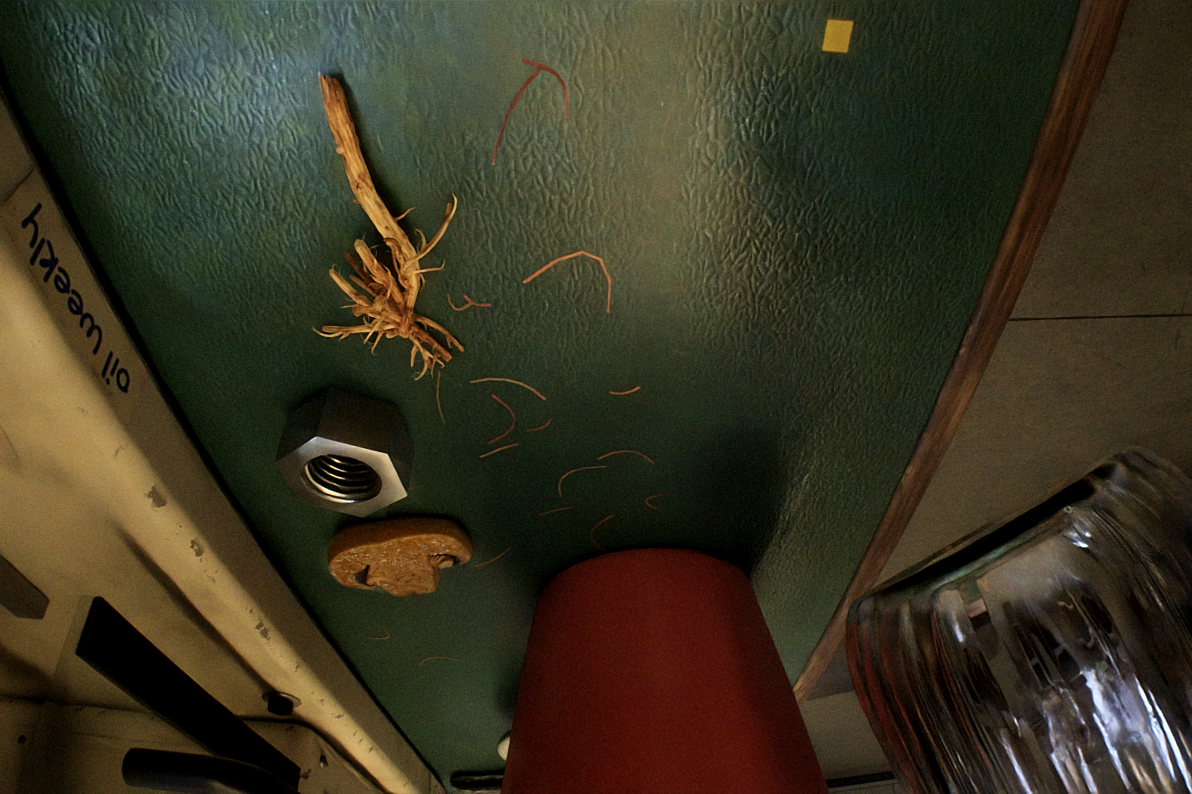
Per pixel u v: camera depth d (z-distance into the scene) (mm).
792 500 223
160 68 120
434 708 353
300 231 148
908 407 193
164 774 154
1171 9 766
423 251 145
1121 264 1086
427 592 245
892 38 120
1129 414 1381
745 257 156
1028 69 123
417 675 320
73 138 128
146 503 172
